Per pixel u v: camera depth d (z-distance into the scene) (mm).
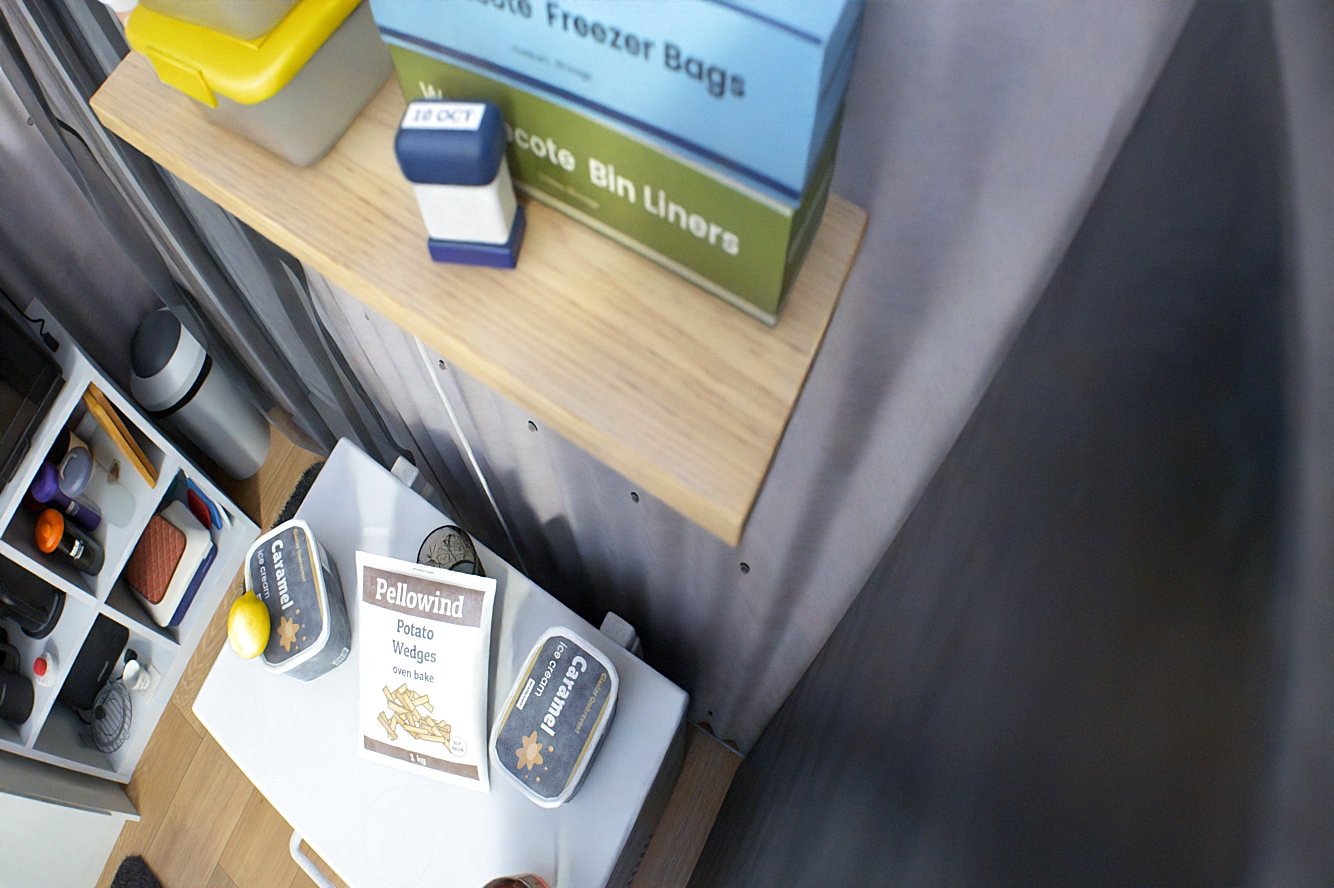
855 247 315
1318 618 59
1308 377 70
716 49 211
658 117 247
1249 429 79
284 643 877
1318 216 80
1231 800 58
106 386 1283
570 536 1156
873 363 414
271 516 1963
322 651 897
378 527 1043
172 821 1628
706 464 277
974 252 323
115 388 1362
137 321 1667
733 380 290
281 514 1948
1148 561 99
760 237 260
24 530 1289
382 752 905
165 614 1689
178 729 1724
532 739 834
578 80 252
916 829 166
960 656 192
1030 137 261
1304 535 63
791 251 266
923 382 410
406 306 308
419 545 1032
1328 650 57
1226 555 76
